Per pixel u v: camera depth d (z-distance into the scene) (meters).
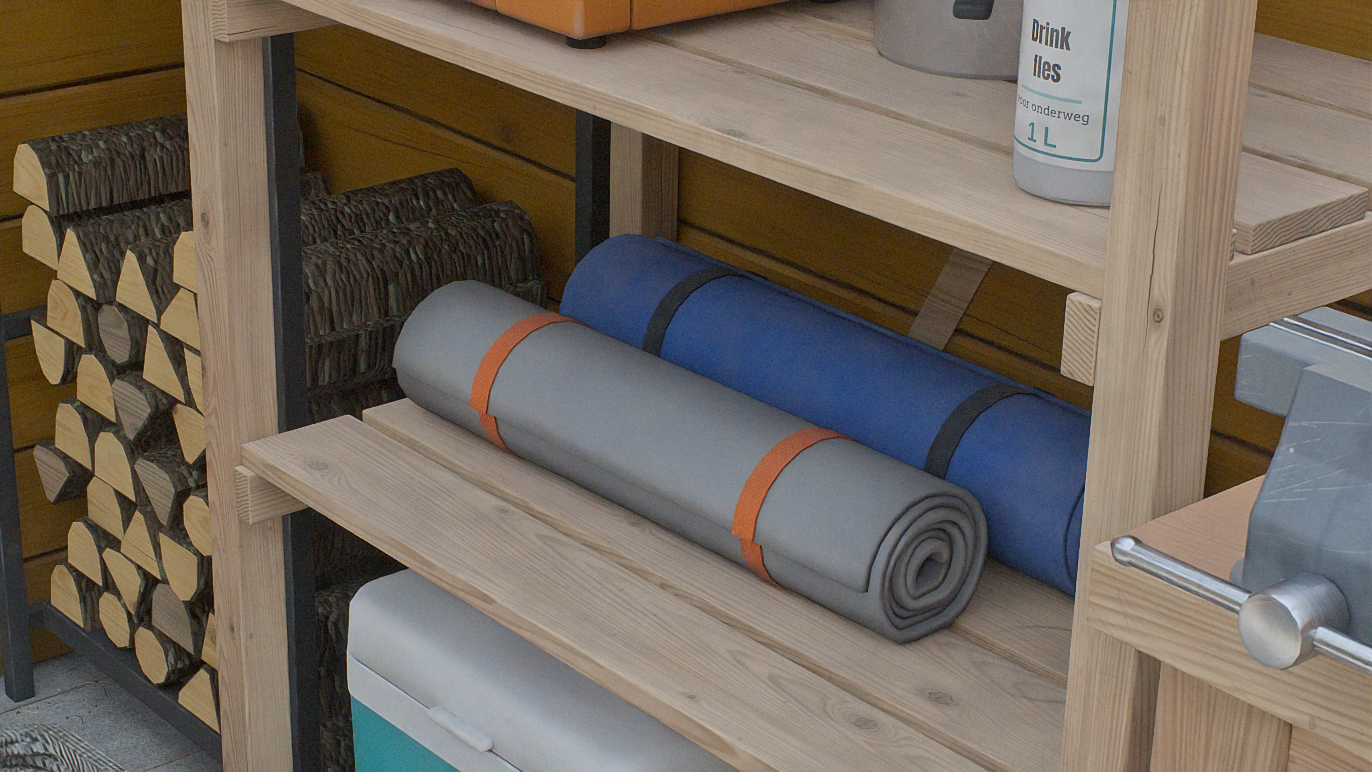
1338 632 0.900
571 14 1.587
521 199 2.418
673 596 1.770
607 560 1.820
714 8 1.654
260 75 1.906
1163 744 1.134
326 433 2.020
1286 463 0.937
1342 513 0.917
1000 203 1.346
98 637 2.641
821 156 1.418
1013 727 1.611
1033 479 1.745
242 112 1.906
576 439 1.854
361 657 2.021
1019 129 1.355
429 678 1.949
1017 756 1.578
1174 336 1.230
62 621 2.681
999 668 1.683
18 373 2.668
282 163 2.045
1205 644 1.044
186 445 2.398
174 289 2.391
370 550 2.345
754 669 1.675
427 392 1.998
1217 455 1.828
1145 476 1.259
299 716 2.235
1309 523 0.925
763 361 1.938
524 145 2.393
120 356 2.449
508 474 1.954
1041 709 1.634
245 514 2.003
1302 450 0.934
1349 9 1.653
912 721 1.627
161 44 2.660
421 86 2.503
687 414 1.802
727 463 1.755
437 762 1.969
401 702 1.987
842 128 1.469
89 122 2.632
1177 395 1.247
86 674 2.793
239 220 1.934
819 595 1.714
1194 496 1.284
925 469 1.809
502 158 2.428
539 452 1.907
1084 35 1.305
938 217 1.337
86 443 2.536
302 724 2.240
